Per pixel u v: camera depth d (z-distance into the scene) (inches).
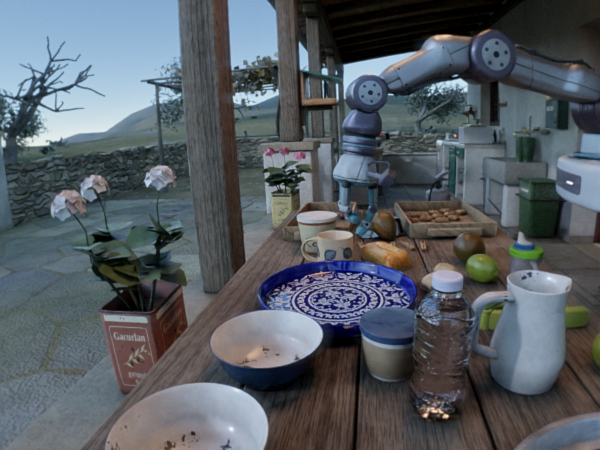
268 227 78.18
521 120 173.74
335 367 20.38
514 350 16.42
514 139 184.53
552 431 12.76
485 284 29.83
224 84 41.19
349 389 18.44
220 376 19.91
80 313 93.99
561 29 124.80
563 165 26.31
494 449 14.02
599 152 25.91
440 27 210.91
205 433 15.27
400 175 293.72
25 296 104.90
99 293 107.28
